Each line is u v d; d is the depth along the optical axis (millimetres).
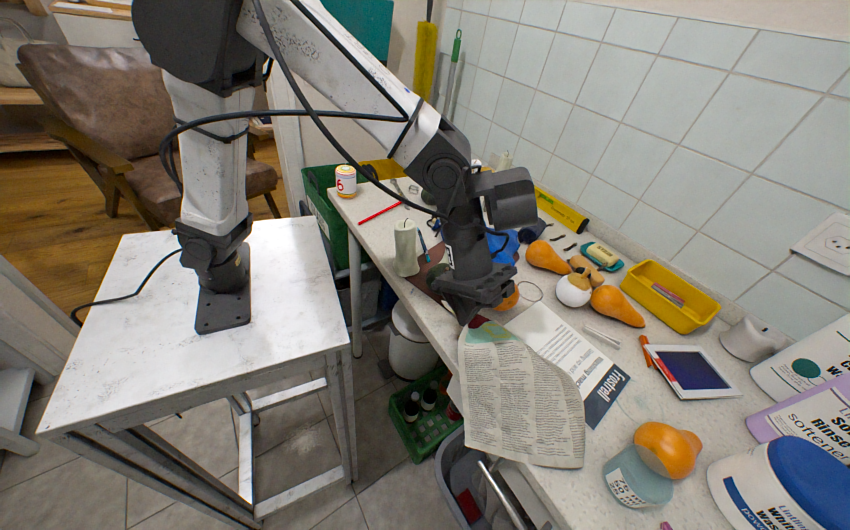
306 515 966
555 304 640
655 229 770
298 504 983
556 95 886
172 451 496
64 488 918
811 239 555
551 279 702
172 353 402
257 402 1068
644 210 778
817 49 500
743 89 580
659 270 734
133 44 1908
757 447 383
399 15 1068
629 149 768
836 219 525
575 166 898
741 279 659
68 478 935
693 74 632
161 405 374
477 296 358
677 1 622
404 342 1169
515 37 942
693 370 559
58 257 1536
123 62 1477
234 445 1072
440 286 414
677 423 480
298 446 1103
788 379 524
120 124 1473
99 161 1209
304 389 1129
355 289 1080
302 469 1054
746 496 368
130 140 1512
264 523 936
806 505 318
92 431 349
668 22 641
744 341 597
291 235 623
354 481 1045
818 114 517
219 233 388
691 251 720
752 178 603
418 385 1252
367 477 1069
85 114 1388
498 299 366
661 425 412
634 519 372
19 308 993
